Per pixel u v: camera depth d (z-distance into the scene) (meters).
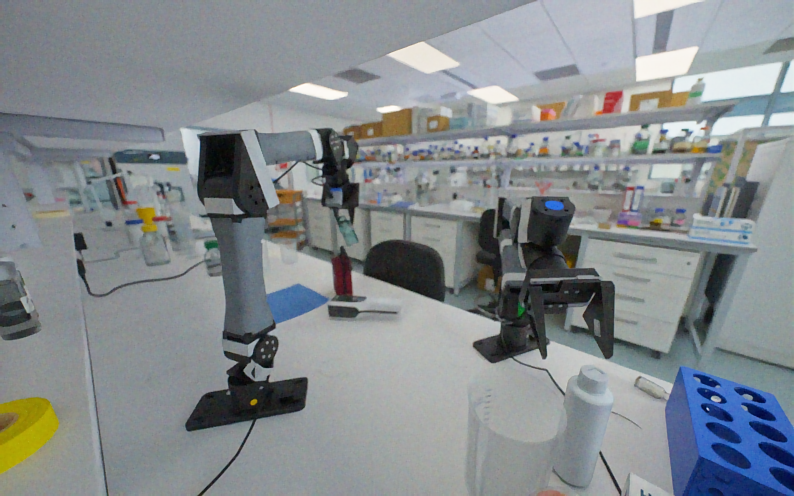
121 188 3.800
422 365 0.597
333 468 0.390
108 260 1.287
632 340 2.016
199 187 0.408
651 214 2.232
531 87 4.686
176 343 0.671
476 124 2.811
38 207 1.406
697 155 1.877
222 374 0.569
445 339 0.689
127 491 0.361
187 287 0.992
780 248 1.776
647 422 0.463
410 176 7.058
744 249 1.551
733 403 0.384
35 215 1.090
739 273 1.603
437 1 0.200
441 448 0.418
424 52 3.315
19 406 0.200
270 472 0.385
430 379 0.557
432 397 0.513
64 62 0.315
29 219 0.666
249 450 0.415
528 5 2.367
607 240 2.009
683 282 1.768
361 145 4.412
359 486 0.368
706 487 0.316
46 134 0.649
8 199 0.639
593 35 2.887
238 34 0.249
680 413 0.405
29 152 1.418
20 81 0.383
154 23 0.231
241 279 0.426
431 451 0.414
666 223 2.146
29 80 0.378
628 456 0.407
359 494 0.359
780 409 0.374
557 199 0.434
